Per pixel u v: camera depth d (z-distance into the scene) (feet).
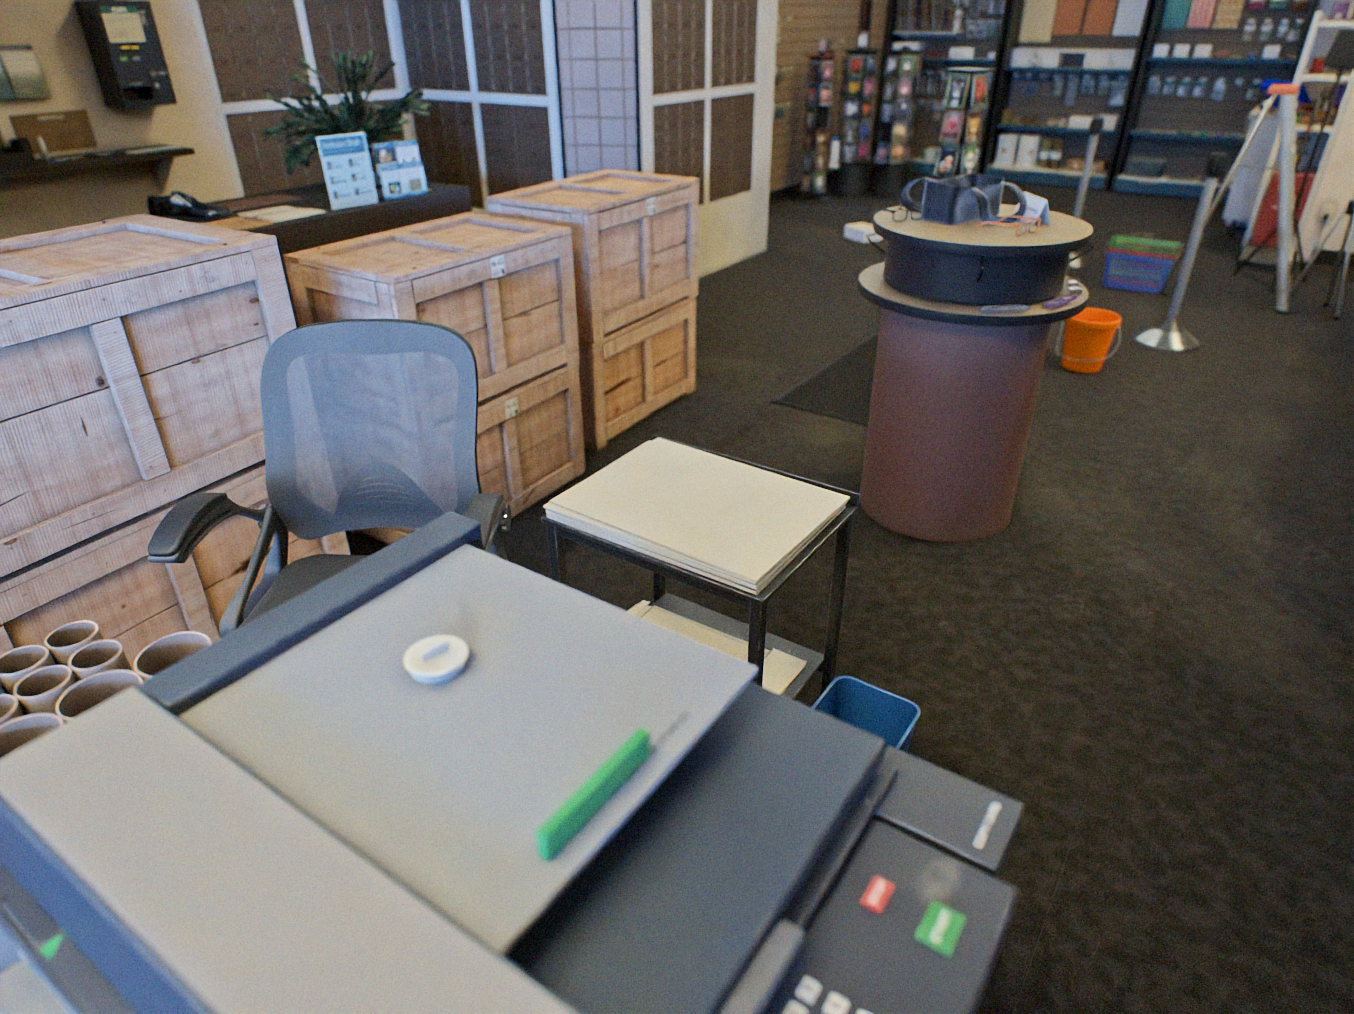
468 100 17.872
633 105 16.407
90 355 6.143
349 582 2.813
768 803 2.254
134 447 6.527
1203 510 10.444
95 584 6.613
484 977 1.648
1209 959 5.500
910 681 7.804
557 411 10.560
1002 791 6.696
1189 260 15.018
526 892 1.867
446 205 13.118
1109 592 8.982
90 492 6.380
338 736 2.275
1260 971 5.430
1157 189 28.077
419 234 9.460
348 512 6.263
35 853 1.955
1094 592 8.983
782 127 26.889
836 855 2.242
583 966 1.871
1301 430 12.416
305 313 8.893
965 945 2.065
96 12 13.249
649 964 1.874
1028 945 5.590
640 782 2.132
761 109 20.005
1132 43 28.019
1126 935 5.647
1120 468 11.417
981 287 8.377
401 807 2.069
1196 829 6.375
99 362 6.207
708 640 6.917
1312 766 6.899
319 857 1.886
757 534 5.536
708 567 5.266
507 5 16.387
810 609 8.756
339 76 13.170
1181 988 5.338
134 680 3.159
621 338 11.732
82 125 14.024
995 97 30.111
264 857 1.887
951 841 2.324
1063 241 8.149
